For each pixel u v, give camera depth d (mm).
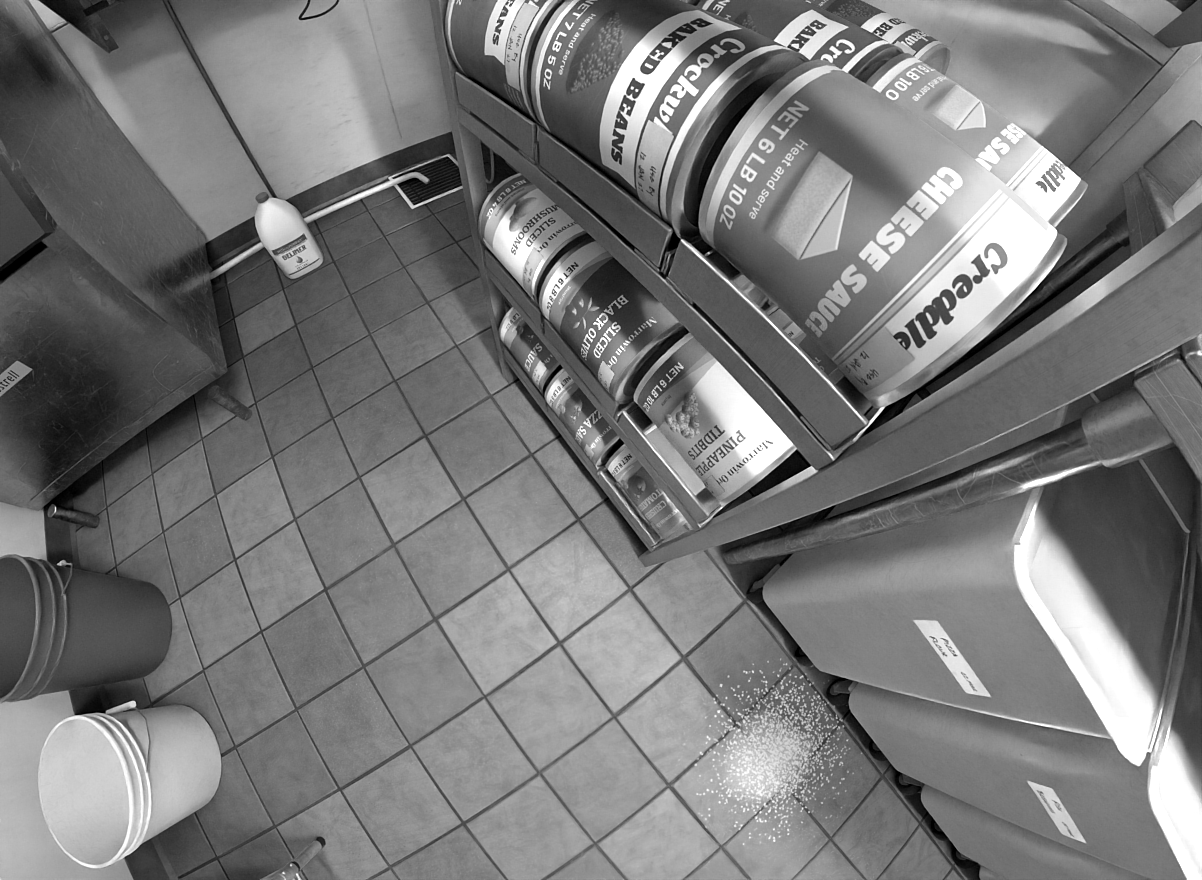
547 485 980
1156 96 259
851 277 186
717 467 434
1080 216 461
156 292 663
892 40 280
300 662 751
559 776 708
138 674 630
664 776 719
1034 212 140
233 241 1214
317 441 977
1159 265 68
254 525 867
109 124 628
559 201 365
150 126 760
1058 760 273
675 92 202
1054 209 176
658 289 320
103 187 554
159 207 807
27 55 338
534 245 518
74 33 464
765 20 260
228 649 735
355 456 969
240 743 652
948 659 380
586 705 777
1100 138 355
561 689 788
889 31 280
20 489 583
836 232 182
